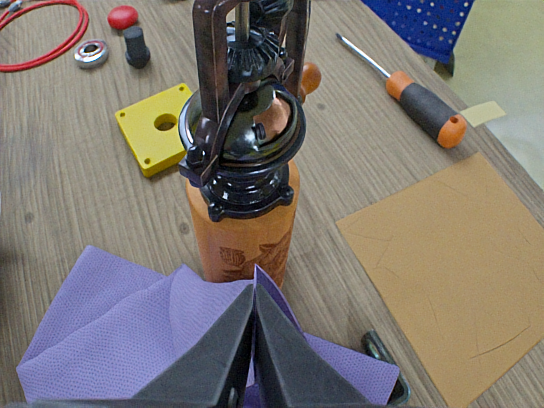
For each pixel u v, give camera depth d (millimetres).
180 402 66
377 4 1346
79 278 277
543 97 1887
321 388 73
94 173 337
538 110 1821
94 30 453
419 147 384
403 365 269
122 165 344
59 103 381
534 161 1620
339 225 327
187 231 314
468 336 283
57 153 346
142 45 396
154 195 330
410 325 285
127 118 359
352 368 257
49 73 406
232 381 83
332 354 267
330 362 265
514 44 2140
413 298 297
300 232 322
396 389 247
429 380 264
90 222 311
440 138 374
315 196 342
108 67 415
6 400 230
